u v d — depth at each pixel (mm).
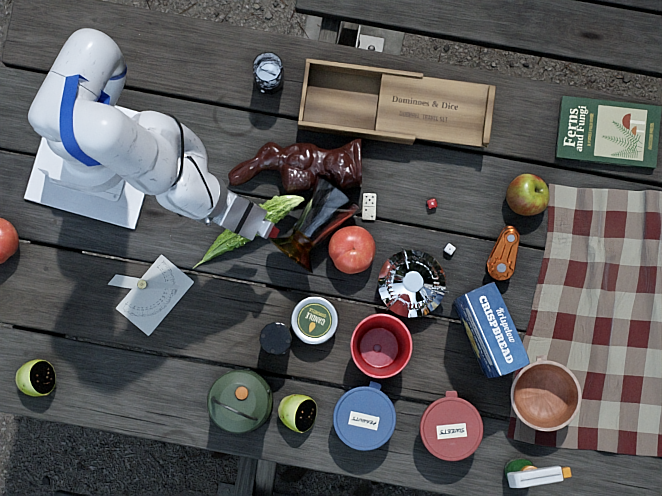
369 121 2356
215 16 3149
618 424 2302
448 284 2329
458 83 2322
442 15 2702
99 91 1895
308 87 2362
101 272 2327
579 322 2323
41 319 2317
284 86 2367
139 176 1911
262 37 2377
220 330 2317
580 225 2338
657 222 2320
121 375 2307
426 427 2235
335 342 2316
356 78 2365
